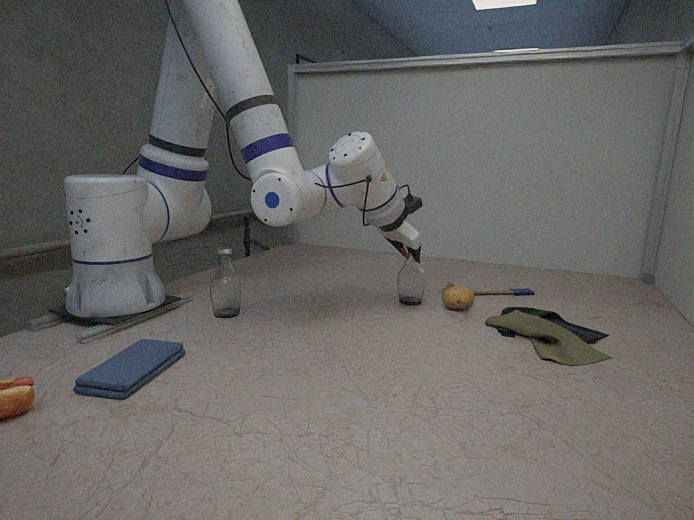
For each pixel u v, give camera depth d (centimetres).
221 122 283.5
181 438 58.9
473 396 71.0
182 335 92.1
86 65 197.7
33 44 176.7
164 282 253.5
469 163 158.8
